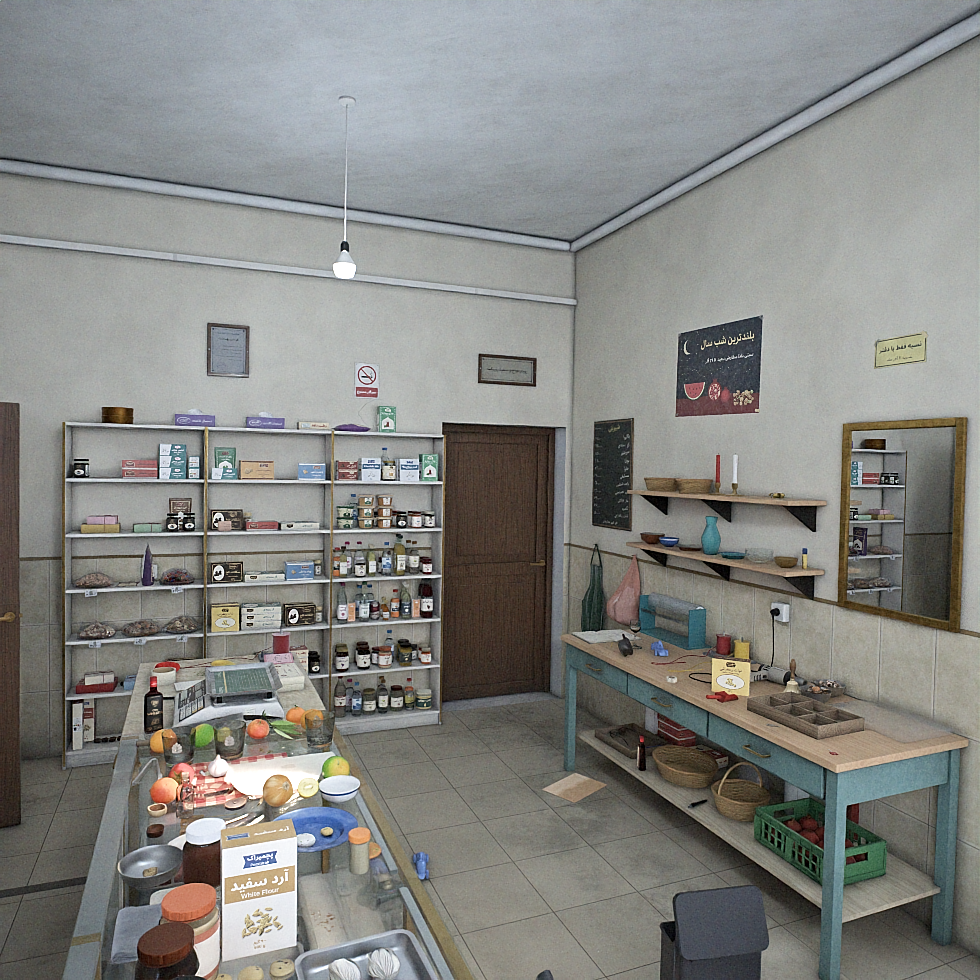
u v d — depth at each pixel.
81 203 4.298
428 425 5.154
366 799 1.847
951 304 2.783
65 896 2.940
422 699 5.007
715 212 4.059
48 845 3.327
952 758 2.699
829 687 3.150
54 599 4.308
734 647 3.759
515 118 3.548
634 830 3.582
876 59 2.965
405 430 5.091
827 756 2.520
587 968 2.580
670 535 4.426
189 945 1.006
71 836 3.413
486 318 5.295
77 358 4.316
